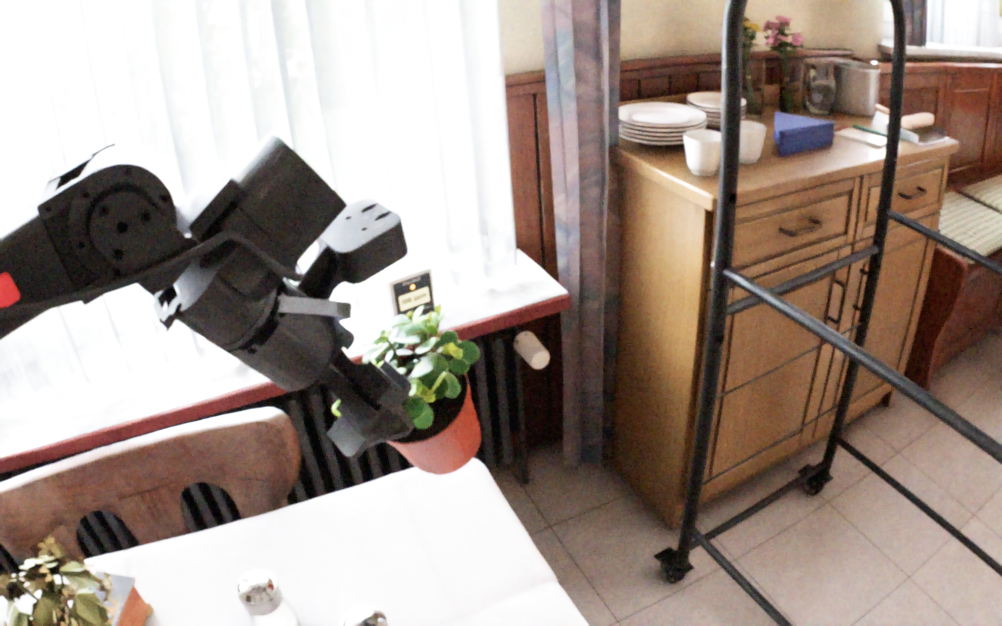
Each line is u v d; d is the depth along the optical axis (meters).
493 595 0.582
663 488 1.532
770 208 1.177
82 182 0.271
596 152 1.329
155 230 0.293
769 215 1.194
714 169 1.162
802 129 1.267
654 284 1.359
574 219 1.387
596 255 1.437
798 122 1.295
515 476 1.762
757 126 1.231
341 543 0.645
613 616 1.344
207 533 0.654
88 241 0.281
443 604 0.575
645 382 1.497
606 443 1.736
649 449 1.554
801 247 1.275
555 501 1.671
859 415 1.811
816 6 1.648
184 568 0.607
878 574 1.310
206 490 1.383
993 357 1.956
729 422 1.407
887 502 1.501
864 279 1.425
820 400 1.553
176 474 0.734
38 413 1.094
